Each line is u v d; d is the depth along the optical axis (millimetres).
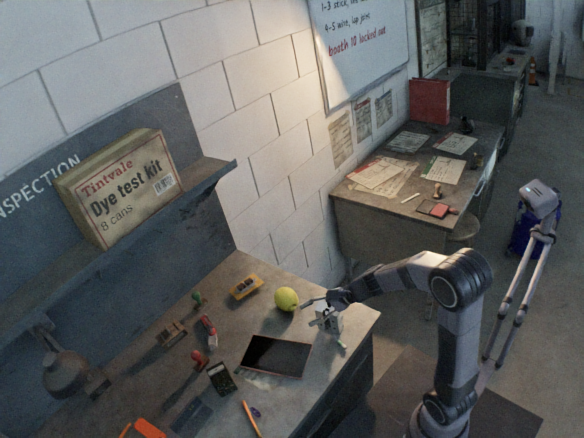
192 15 1044
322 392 948
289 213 1772
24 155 790
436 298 550
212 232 1376
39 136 808
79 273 817
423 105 2408
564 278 2046
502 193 2875
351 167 2119
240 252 1491
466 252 525
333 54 1660
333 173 1980
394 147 2243
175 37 1028
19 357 872
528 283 2098
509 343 789
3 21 632
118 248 891
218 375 979
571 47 4654
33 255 857
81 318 1023
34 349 909
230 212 1458
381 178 1985
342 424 1040
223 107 1272
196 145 1202
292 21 1396
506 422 911
